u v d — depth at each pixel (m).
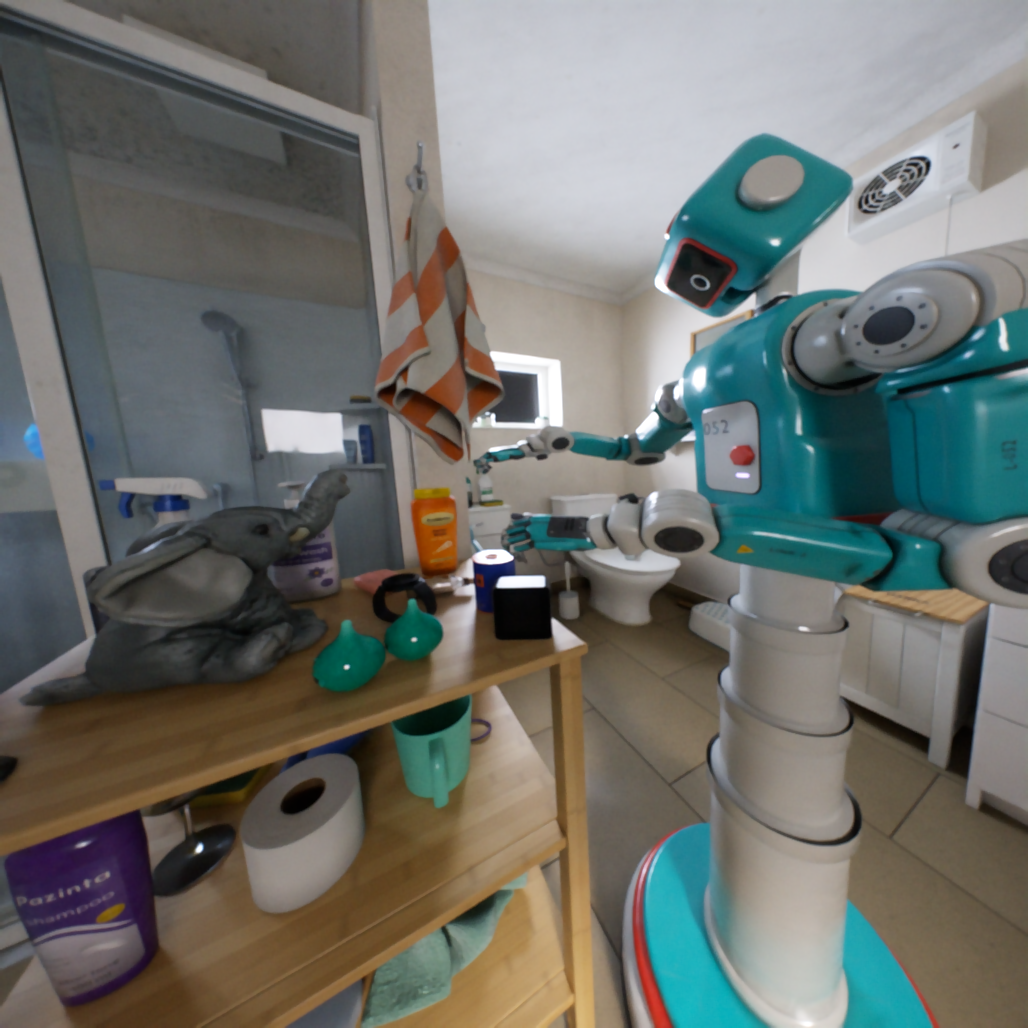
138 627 0.297
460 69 0.855
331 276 1.413
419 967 0.449
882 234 1.061
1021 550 0.206
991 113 0.878
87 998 0.283
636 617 1.637
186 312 1.221
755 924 0.409
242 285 1.288
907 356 0.219
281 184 1.185
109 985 0.287
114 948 0.286
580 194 1.268
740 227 0.297
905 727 0.985
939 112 0.951
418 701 0.295
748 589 0.403
